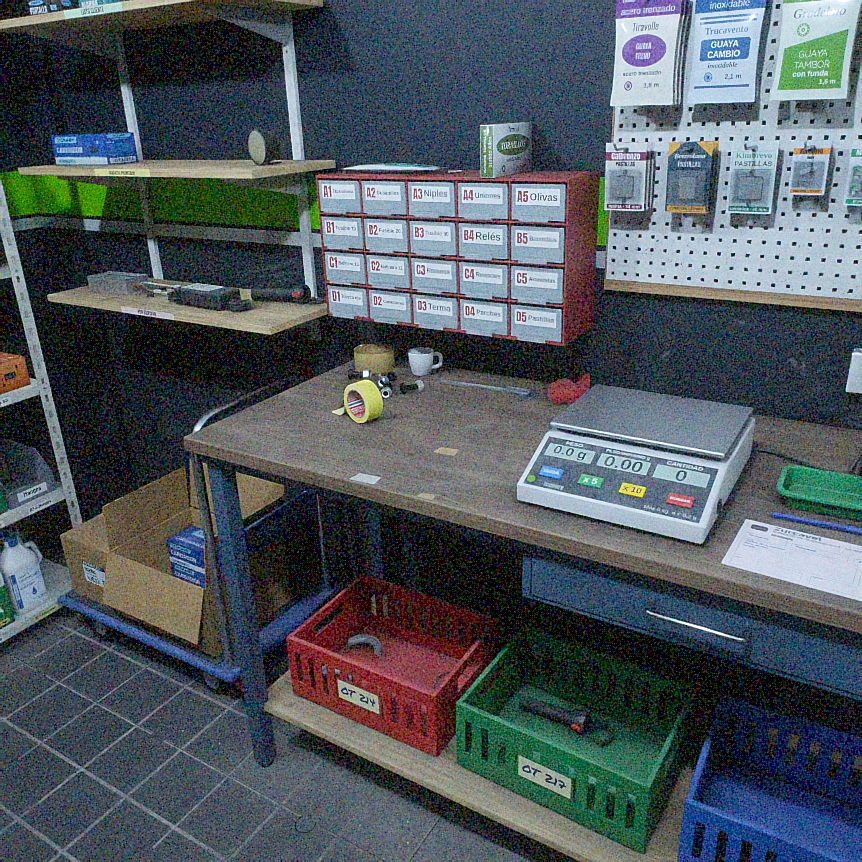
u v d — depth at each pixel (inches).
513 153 60.13
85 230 96.64
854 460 49.62
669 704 64.03
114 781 73.03
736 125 53.56
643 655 74.25
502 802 60.37
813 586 39.12
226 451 58.20
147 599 81.05
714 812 51.03
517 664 70.42
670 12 50.40
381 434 59.50
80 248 98.42
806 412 58.59
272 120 75.54
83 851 66.16
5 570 89.58
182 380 96.78
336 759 74.55
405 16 64.58
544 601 48.52
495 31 61.05
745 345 59.25
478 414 62.61
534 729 66.97
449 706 64.74
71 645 92.21
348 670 66.64
